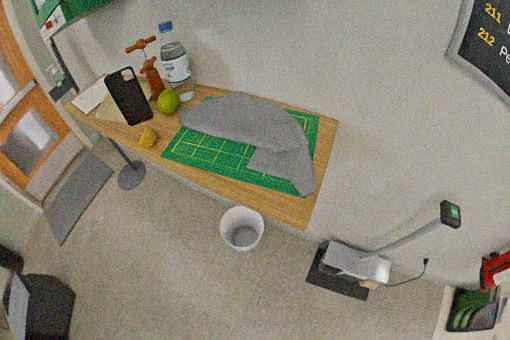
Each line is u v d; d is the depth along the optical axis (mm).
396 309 745
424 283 789
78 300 823
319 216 823
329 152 359
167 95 412
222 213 1240
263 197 312
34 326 380
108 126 460
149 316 838
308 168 323
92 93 611
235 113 428
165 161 368
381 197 528
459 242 435
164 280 982
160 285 962
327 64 328
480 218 309
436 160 326
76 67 854
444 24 140
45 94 1085
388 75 275
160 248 1105
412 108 289
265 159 351
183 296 928
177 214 1247
